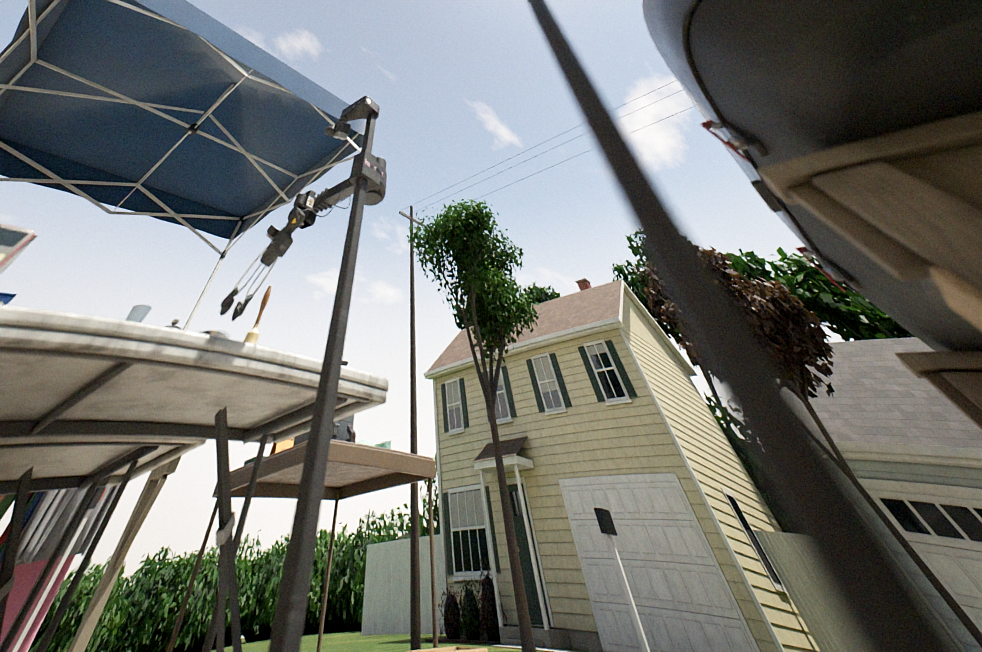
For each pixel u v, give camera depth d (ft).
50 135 8.466
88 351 2.246
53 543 6.800
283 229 3.319
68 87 7.679
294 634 1.538
